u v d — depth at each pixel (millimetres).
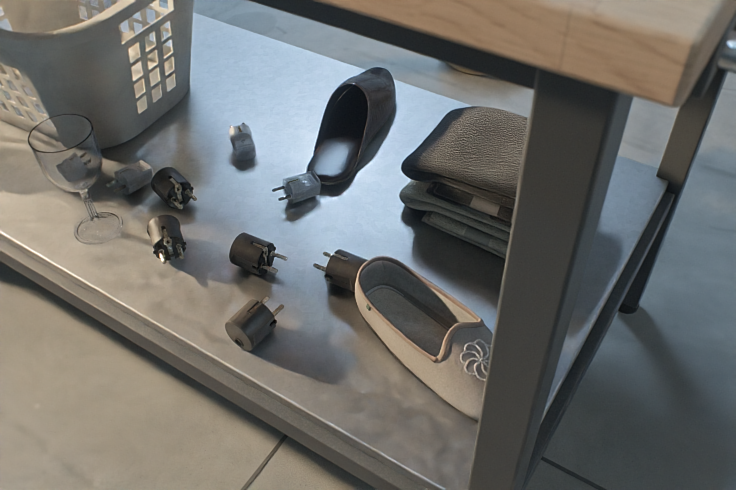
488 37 304
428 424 779
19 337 1251
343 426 780
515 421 535
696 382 1152
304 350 851
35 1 1321
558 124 349
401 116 1161
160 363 1206
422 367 789
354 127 1126
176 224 952
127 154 1114
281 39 1910
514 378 501
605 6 274
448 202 932
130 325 906
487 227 934
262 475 1063
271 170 1078
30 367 1207
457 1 302
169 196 1000
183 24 1113
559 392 822
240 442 1101
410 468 744
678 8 271
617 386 1151
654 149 1556
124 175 1022
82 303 947
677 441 1082
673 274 1310
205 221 1006
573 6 276
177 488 1052
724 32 322
